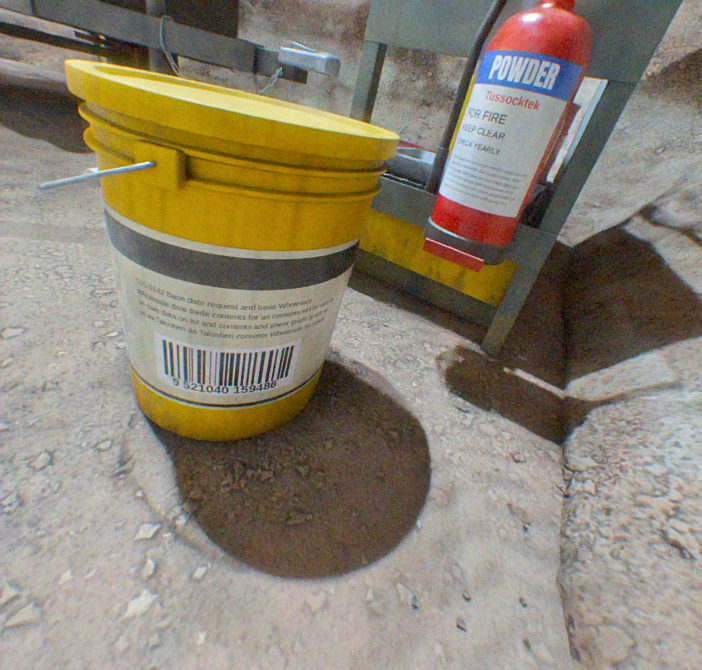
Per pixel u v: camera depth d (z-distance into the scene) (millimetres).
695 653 280
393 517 388
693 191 1252
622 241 1219
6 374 442
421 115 2343
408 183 742
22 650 255
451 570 355
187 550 323
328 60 1136
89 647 263
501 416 566
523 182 477
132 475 369
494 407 574
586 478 452
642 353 591
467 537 387
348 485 409
